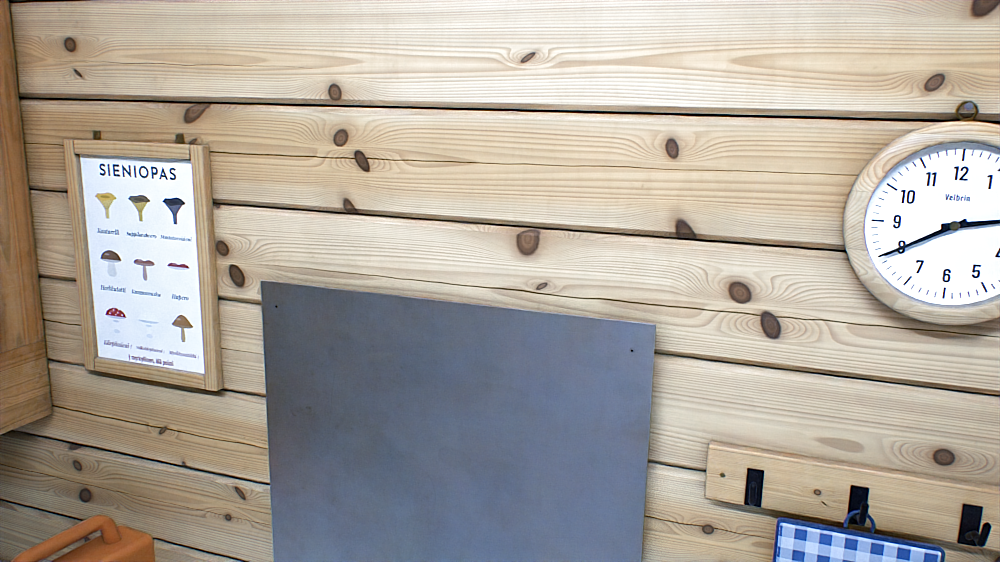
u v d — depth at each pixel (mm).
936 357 990
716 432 1105
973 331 971
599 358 1111
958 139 902
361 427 1272
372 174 1211
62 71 1380
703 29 1009
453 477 1231
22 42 1398
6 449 1621
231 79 1265
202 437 1432
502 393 1174
